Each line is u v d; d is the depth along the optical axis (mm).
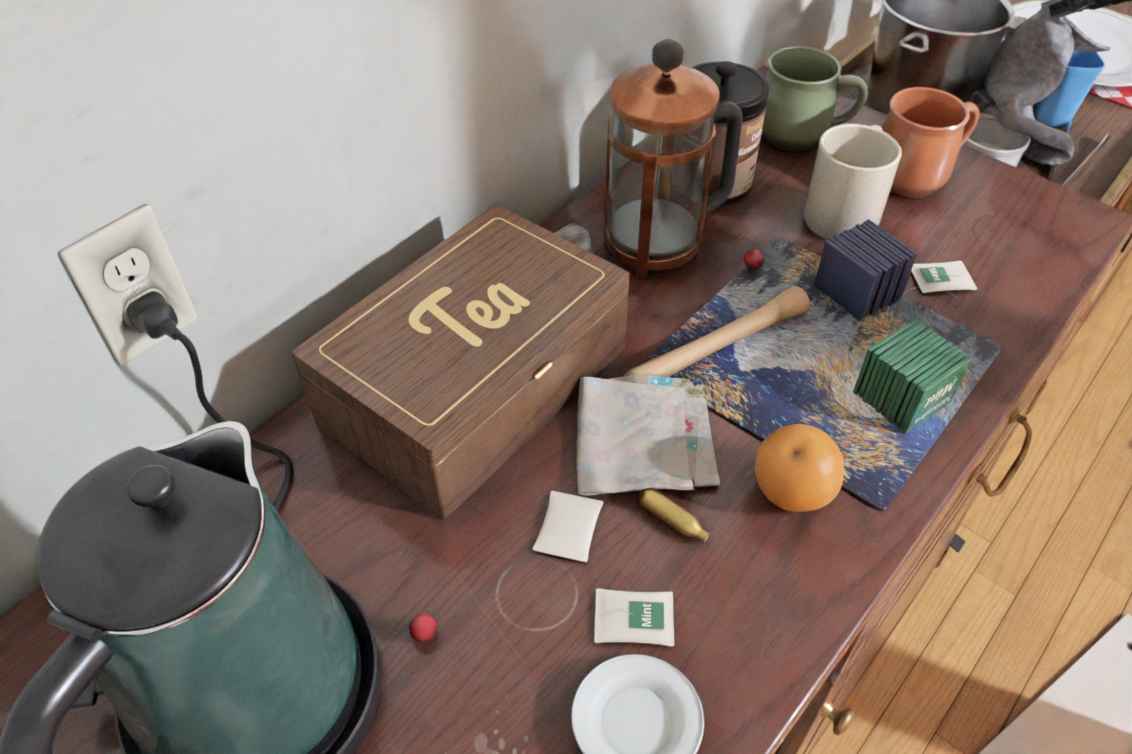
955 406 807
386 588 695
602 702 626
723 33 1146
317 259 795
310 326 831
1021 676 1544
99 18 547
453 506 736
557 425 801
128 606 444
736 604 683
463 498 743
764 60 1272
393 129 788
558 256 807
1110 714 1483
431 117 817
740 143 951
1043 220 988
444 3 760
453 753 611
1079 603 1634
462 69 816
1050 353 882
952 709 1507
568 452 781
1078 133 1243
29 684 432
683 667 650
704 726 621
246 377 800
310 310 821
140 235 640
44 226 586
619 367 846
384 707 632
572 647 661
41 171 567
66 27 535
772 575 699
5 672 649
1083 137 1237
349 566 708
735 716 626
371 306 766
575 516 729
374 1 702
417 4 737
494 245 818
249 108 664
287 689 533
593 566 706
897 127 966
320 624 556
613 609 675
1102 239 966
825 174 917
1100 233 972
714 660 654
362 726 606
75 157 580
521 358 725
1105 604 1632
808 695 637
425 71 782
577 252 811
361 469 770
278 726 543
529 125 933
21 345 615
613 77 1007
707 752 610
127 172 614
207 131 646
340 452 783
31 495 683
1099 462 1846
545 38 883
